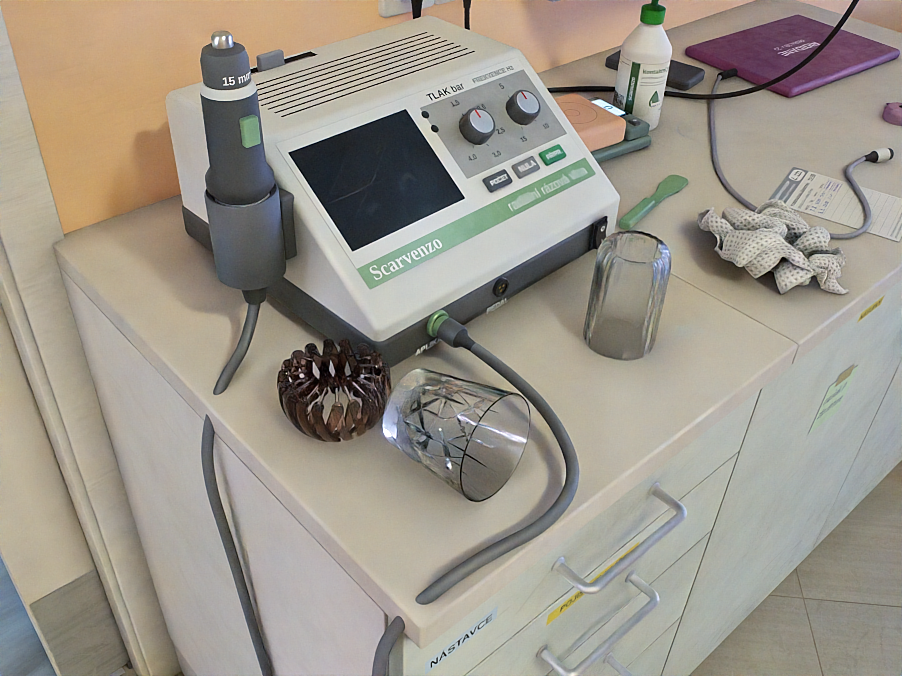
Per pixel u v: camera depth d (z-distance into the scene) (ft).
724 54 4.389
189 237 2.997
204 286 2.780
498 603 2.241
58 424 3.353
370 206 2.445
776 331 2.714
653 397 2.451
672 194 3.346
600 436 2.323
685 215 3.236
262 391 2.410
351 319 2.392
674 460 2.612
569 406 2.409
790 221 3.091
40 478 3.642
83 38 2.714
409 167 2.557
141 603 4.151
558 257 2.803
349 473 2.189
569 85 4.137
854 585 5.226
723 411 2.489
